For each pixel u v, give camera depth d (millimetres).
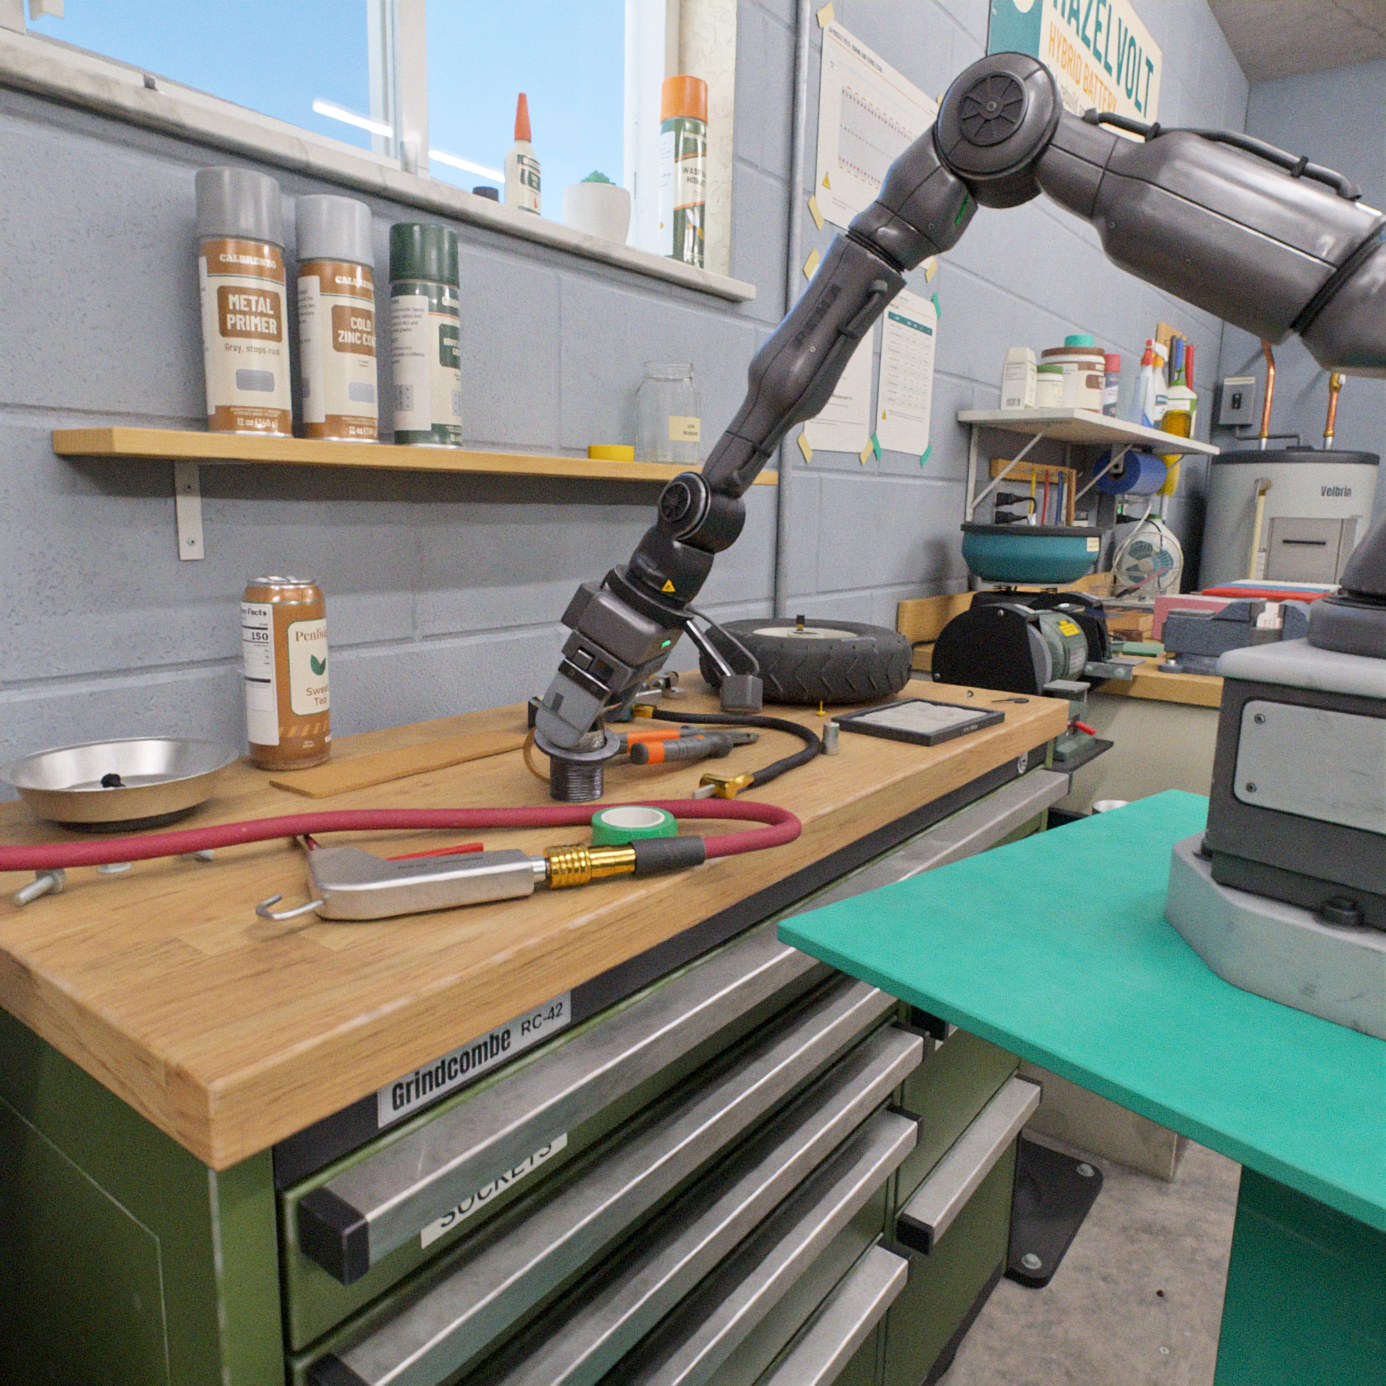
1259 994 531
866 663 1146
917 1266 1101
